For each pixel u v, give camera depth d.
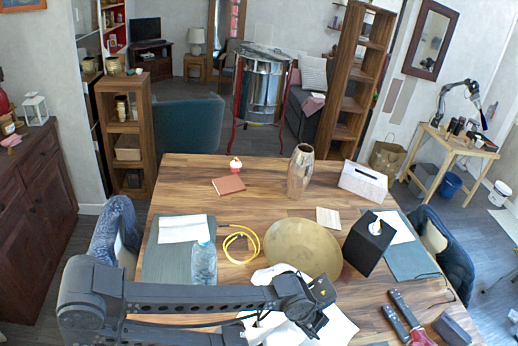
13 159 1.071
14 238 1.089
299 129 3.344
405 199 2.804
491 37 2.192
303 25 4.701
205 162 1.431
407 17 2.062
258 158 1.539
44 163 1.376
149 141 2.061
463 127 2.698
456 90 2.522
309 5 4.499
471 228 2.560
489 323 1.636
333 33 4.850
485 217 2.771
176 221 1.034
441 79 2.425
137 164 2.020
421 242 1.179
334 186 1.436
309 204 1.286
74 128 1.568
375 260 0.928
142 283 0.364
